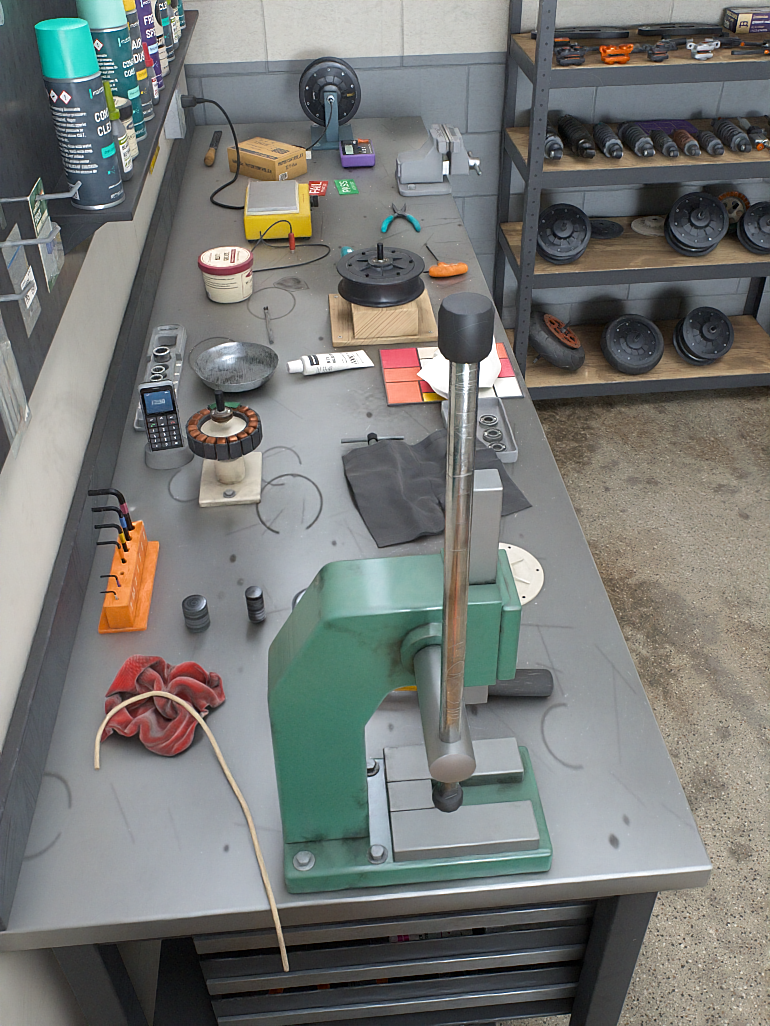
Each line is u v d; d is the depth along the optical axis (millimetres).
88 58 1060
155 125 1413
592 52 2632
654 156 2754
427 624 739
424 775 951
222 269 1846
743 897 1850
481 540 716
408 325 1745
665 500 2830
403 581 749
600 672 1125
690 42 2527
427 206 2292
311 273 2006
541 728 1062
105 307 1560
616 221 3175
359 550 1305
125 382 1582
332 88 2587
